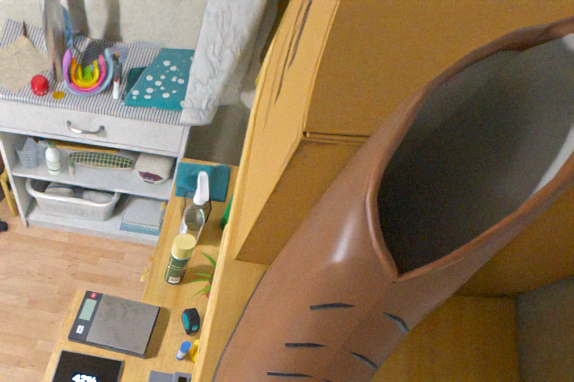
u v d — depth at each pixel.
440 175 0.241
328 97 0.254
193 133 1.938
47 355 2.087
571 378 0.326
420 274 0.183
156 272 1.329
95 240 2.324
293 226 0.330
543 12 0.258
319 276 0.206
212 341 0.361
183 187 1.442
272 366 0.252
